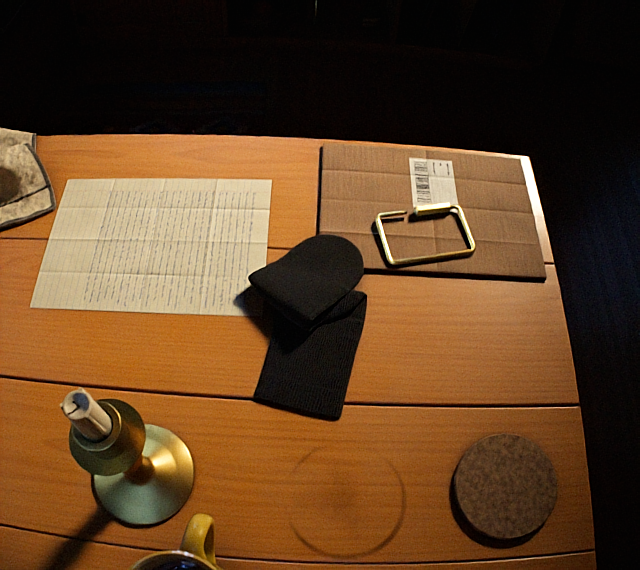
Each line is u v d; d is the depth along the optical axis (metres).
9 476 0.453
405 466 0.482
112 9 1.730
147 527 0.442
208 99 1.784
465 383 0.525
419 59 1.955
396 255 0.590
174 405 0.501
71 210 0.608
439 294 0.574
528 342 0.550
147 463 0.445
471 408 0.512
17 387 0.498
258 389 0.510
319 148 0.670
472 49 1.871
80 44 1.953
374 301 0.566
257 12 1.820
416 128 1.762
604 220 1.615
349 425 0.500
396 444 0.492
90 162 0.647
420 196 0.633
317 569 0.433
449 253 0.589
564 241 1.563
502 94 1.884
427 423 0.503
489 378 0.528
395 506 0.463
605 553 1.115
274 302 0.541
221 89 1.809
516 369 0.534
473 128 1.780
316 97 1.815
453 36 1.905
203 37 1.840
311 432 0.495
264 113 1.754
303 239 0.601
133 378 0.512
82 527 0.437
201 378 0.516
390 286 0.576
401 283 0.578
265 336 0.541
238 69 1.878
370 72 1.898
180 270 0.574
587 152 1.764
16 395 0.494
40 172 0.610
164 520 0.447
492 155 0.680
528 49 1.904
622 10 1.723
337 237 0.594
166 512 0.446
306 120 1.756
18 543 0.423
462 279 0.584
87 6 1.704
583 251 1.549
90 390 0.503
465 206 0.629
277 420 0.499
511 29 1.966
